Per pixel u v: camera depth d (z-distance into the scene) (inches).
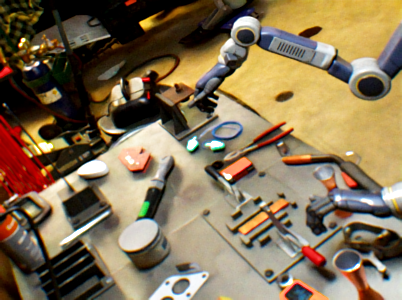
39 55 150.86
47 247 58.65
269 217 46.62
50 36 167.59
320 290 42.45
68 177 69.16
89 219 60.02
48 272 52.26
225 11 168.54
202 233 52.29
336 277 42.95
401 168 93.99
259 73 139.35
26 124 161.84
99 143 130.28
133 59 175.59
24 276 55.94
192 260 49.77
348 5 154.84
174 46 173.03
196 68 154.30
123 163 67.33
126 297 48.74
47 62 150.34
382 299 39.82
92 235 57.74
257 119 65.51
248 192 54.54
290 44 52.71
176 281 48.10
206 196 56.71
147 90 108.50
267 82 134.16
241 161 58.12
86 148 129.14
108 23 162.25
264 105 125.83
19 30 160.60
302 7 164.51
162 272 49.80
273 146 59.96
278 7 170.74
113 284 50.49
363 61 53.81
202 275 47.68
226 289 45.66
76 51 172.59
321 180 46.09
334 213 48.51
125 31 167.06
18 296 59.79
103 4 160.21
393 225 45.31
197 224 53.59
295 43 52.66
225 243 50.14
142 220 52.83
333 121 111.77
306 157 55.13
